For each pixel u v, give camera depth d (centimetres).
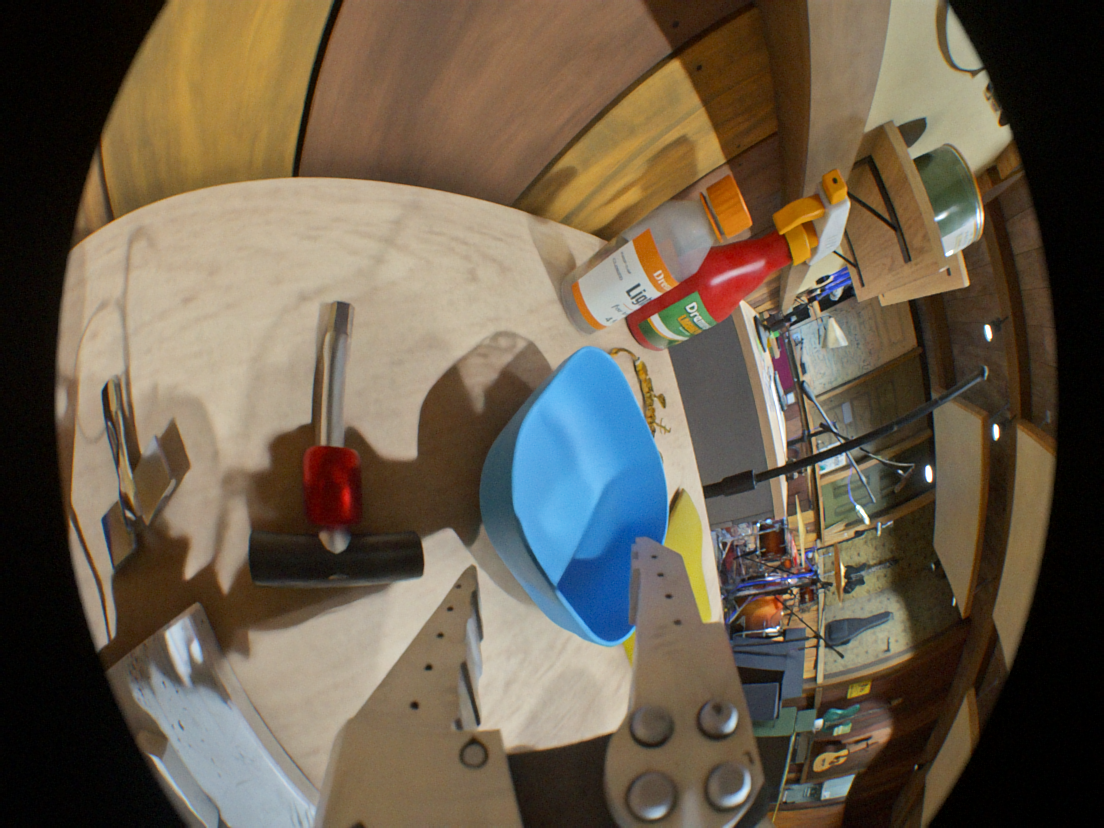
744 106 16.3
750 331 87.6
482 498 11.8
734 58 12.1
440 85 10.8
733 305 24.8
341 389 9.2
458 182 17.5
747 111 16.8
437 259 15.0
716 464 94.6
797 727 169.0
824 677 184.8
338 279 10.9
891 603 176.2
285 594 6.9
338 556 7.6
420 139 13.2
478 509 13.7
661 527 16.6
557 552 15.7
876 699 121.1
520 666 12.9
